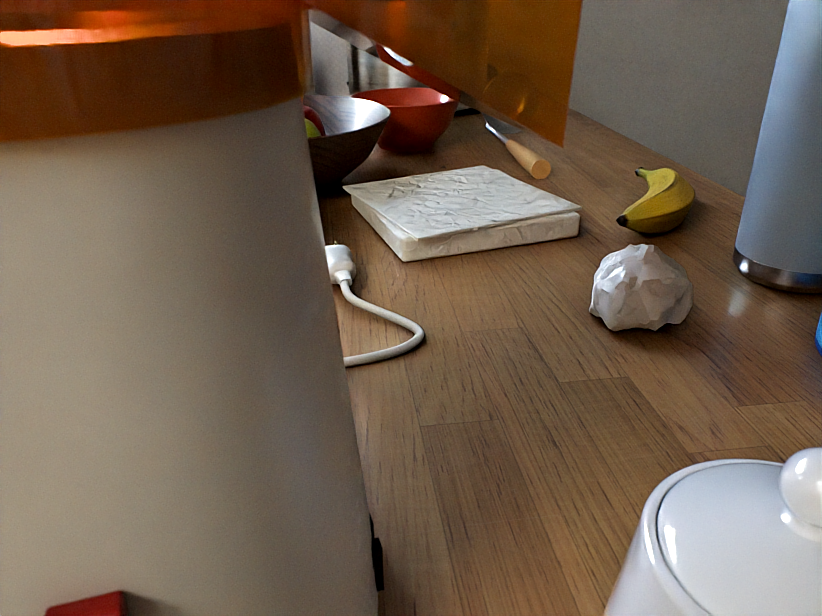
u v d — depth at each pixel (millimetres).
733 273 512
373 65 1046
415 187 645
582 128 996
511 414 352
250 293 143
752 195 478
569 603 246
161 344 133
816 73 416
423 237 524
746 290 484
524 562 264
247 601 163
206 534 152
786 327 433
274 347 152
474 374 388
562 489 301
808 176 438
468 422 347
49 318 123
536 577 257
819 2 405
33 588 141
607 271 425
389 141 869
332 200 694
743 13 1495
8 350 123
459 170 698
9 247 117
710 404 358
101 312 126
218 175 132
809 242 453
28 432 129
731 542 183
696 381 378
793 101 432
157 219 126
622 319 415
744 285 492
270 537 163
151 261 128
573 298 477
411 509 291
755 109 1597
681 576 182
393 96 952
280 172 147
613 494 297
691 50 1517
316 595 180
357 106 805
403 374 389
